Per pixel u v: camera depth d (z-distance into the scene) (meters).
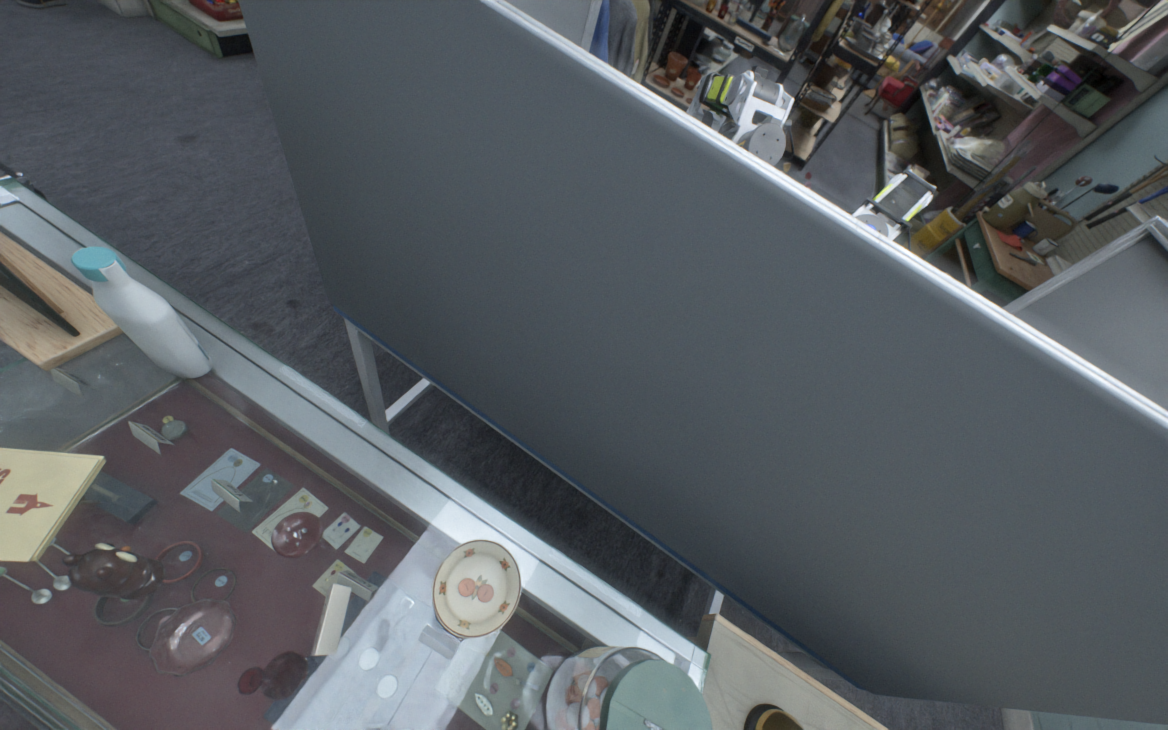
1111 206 2.378
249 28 0.458
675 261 0.377
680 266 0.378
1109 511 0.325
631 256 0.397
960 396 0.326
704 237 0.349
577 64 0.312
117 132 1.862
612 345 0.490
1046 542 0.370
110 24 2.247
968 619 0.483
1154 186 2.274
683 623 1.445
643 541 1.564
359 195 0.551
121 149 1.818
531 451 0.806
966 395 0.324
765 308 0.362
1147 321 0.695
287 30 0.433
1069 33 3.062
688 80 3.091
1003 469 0.347
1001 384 0.306
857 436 0.399
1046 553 0.377
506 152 0.393
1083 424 0.296
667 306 0.413
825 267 0.316
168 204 1.738
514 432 0.777
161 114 2.002
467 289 0.564
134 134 1.885
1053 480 0.332
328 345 1.610
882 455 0.398
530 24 0.320
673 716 0.316
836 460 0.431
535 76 0.334
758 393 0.426
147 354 0.469
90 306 0.494
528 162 0.388
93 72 2.017
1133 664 0.406
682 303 0.402
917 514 0.422
